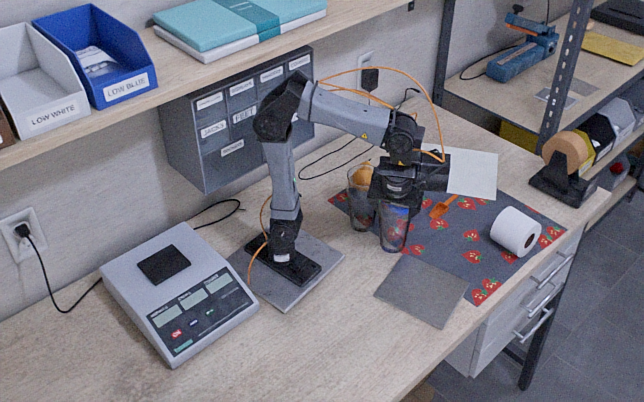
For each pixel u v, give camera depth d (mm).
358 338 1232
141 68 978
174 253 1313
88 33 1101
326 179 1642
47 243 1268
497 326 1492
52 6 1056
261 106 1128
